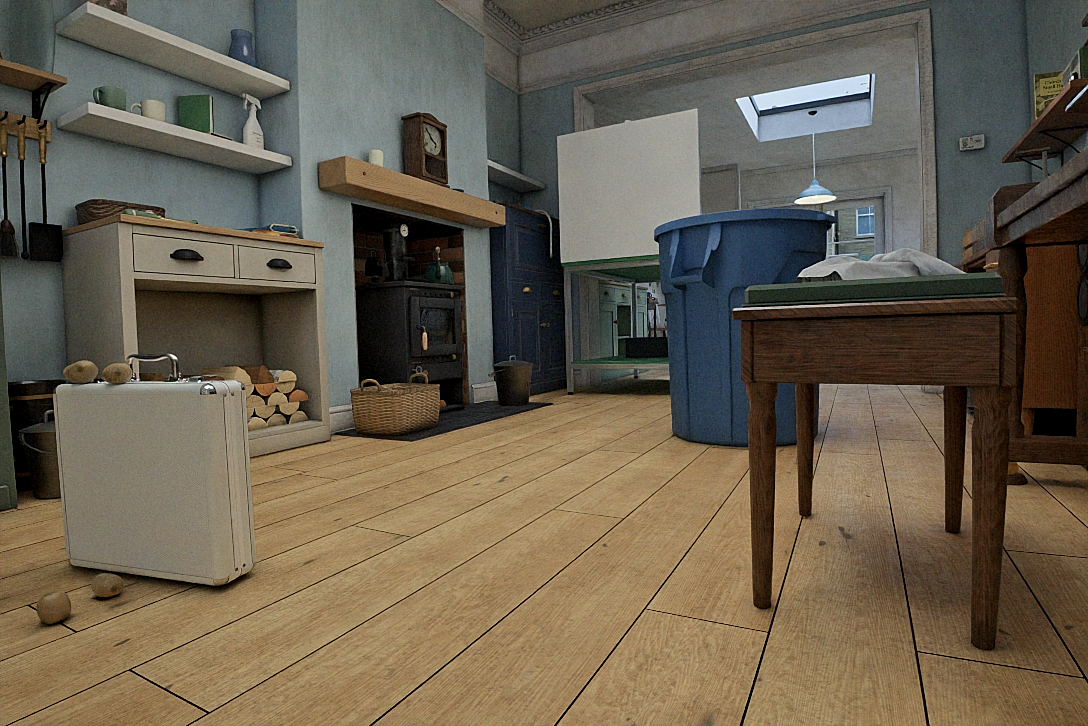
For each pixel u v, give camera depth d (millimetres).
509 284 3838
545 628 869
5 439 1526
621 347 5798
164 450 1019
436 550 1201
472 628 874
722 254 2087
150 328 2246
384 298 3016
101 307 1850
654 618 888
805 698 675
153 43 2061
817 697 675
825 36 3667
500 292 3847
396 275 3226
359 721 659
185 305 2370
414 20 3191
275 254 2286
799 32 3754
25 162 1878
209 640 845
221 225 2520
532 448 2237
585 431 2581
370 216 3079
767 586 899
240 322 2593
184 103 2318
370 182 2658
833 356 820
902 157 7200
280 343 2628
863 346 800
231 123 2555
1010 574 973
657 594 970
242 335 2601
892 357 782
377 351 3059
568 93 4566
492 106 4431
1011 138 3248
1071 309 1788
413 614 922
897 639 792
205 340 2447
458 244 3614
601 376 5042
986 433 734
